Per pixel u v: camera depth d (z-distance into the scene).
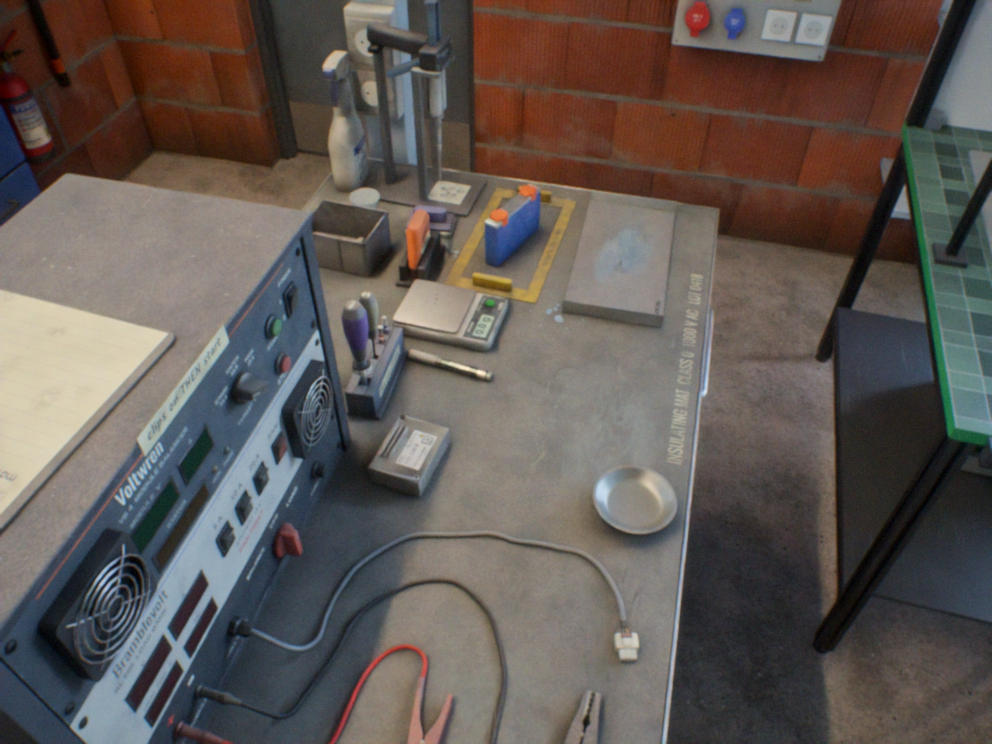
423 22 2.844
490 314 1.291
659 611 0.943
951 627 1.870
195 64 3.033
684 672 1.788
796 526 2.070
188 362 0.683
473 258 1.434
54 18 2.726
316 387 0.920
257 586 0.907
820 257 2.908
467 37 2.841
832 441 2.278
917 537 1.777
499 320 1.283
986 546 1.762
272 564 0.938
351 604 0.945
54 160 2.851
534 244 1.467
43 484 0.588
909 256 2.835
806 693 1.755
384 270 1.407
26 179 2.190
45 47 2.708
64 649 0.570
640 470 1.061
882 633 1.858
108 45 3.003
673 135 2.745
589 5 2.512
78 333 0.703
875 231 2.162
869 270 2.856
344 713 0.848
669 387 1.208
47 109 2.771
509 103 2.818
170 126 3.271
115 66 3.061
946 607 1.655
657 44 2.543
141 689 0.700
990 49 1.815
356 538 1.011
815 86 2.509
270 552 0.926
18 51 2.492
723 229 2.953
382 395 1.168
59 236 0.813
